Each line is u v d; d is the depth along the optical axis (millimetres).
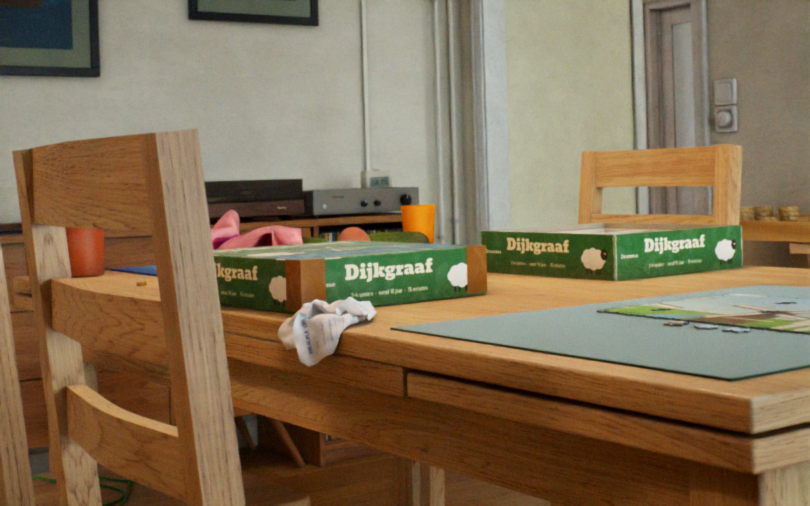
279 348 1372
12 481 1489
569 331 1186
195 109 4069
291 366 1350
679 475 973
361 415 1354
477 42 4600
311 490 3544
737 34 3613
